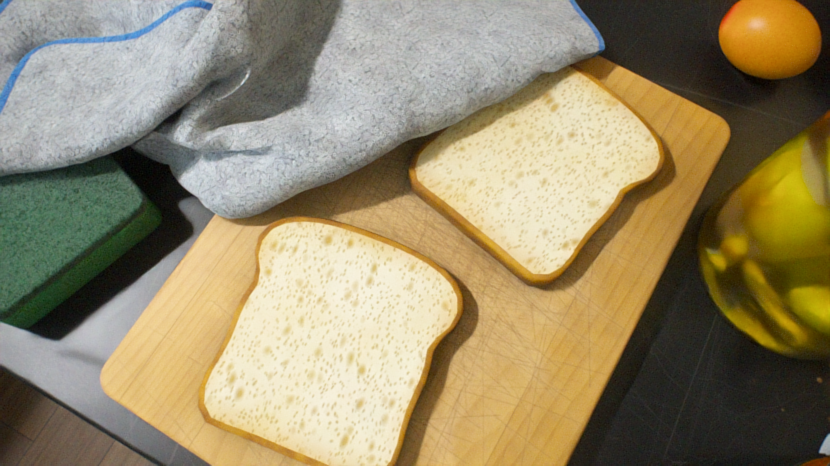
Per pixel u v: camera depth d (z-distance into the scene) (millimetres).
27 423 1225
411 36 364
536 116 366
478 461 323
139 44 367
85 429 1223
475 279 351
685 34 421
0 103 357
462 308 333
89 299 365
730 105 406
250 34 322
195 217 380
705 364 358
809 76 413
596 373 336
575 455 343
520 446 325
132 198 350
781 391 354
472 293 348
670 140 376
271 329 328
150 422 328
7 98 359
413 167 356
